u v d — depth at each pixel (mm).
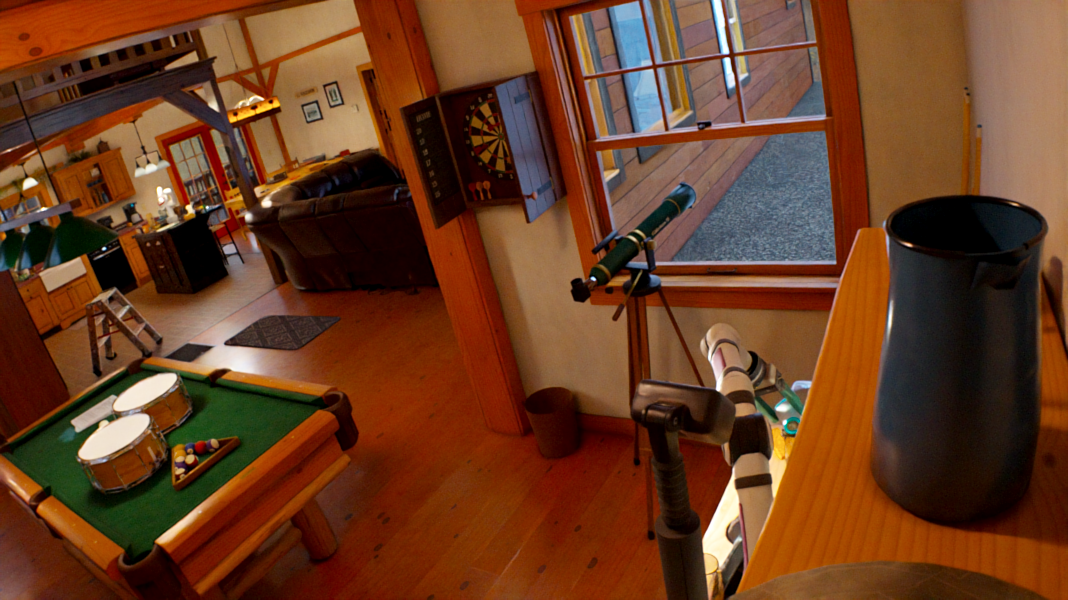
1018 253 332
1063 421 455
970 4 1429
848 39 1992
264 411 2951
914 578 276
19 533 3905
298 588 2920
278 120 12561
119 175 9793
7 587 3349
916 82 1947
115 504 2493
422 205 3267
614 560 2631
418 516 3220
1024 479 393
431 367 4697
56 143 9145
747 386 953
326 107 11698
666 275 2912
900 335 405
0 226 2846
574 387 3441
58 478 2832
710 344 1136
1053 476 412
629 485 3034
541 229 3088
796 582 295
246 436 2771
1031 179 754
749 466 867
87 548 2164
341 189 8219
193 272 8726
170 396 3021
